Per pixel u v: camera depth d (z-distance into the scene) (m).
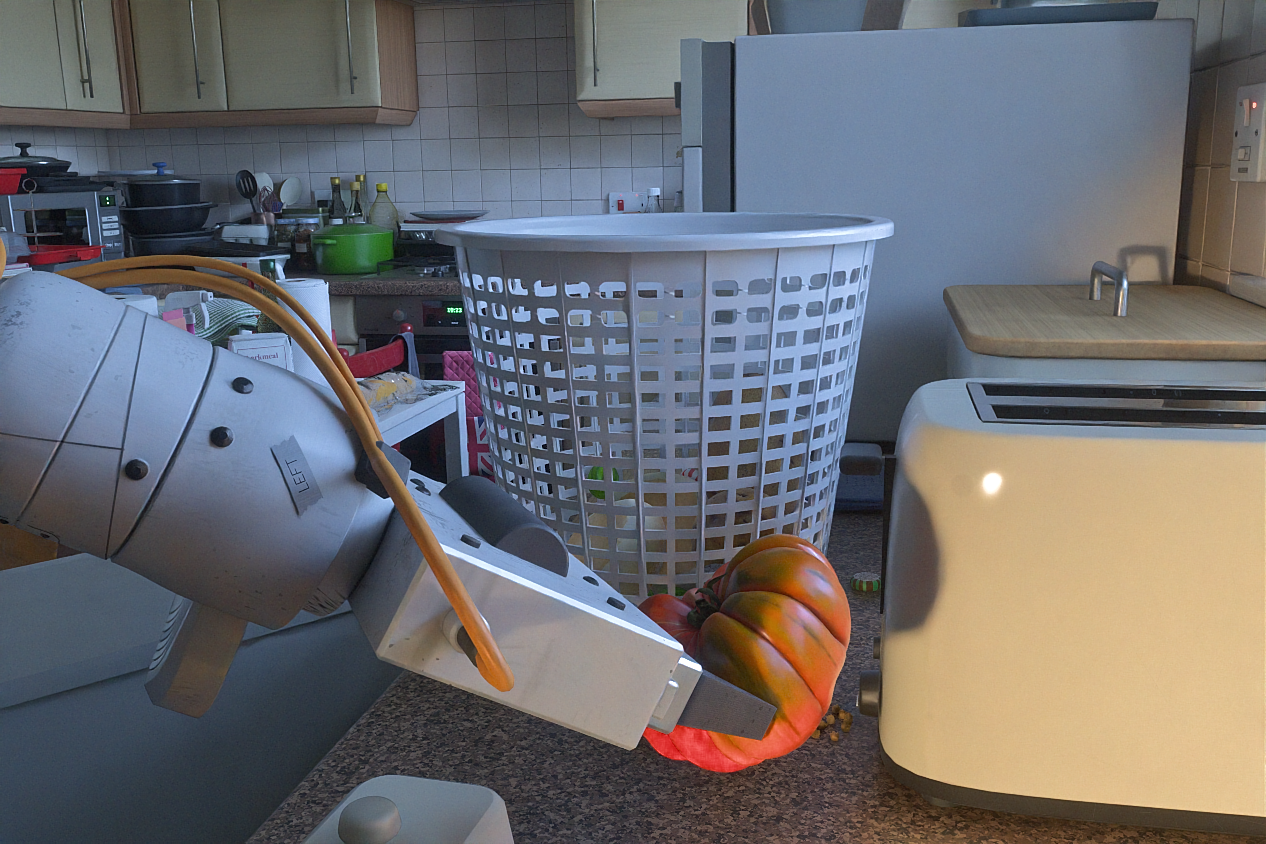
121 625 1.214
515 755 0.634
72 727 1.150
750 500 0.682
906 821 0.564
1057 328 0.858
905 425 0.606
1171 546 0.517
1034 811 0.554
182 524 0.318
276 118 3.566
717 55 1.215
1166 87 1.134
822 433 0.706
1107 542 0.522
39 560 1.764
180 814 1.237
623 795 0.592
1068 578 0.529
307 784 0.608
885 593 0.611
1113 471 0.518
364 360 2.867
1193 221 1.262
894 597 0.578
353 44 3.451
